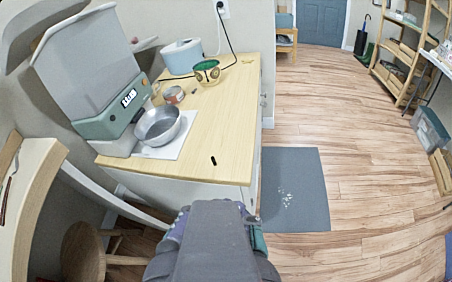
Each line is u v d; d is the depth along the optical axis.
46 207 0.367
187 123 0.401
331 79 1.471
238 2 0.521
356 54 1.986
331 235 0.622
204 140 0.363
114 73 0.262
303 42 2.306
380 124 0.989
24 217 0.069
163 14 0.580
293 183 0.833
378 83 1.382
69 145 0.534
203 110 0.436
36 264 0.194
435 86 0.586
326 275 0.505
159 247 0.055
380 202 0.643
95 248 0.309
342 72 1.570
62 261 0.257
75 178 0.191
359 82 1.407
